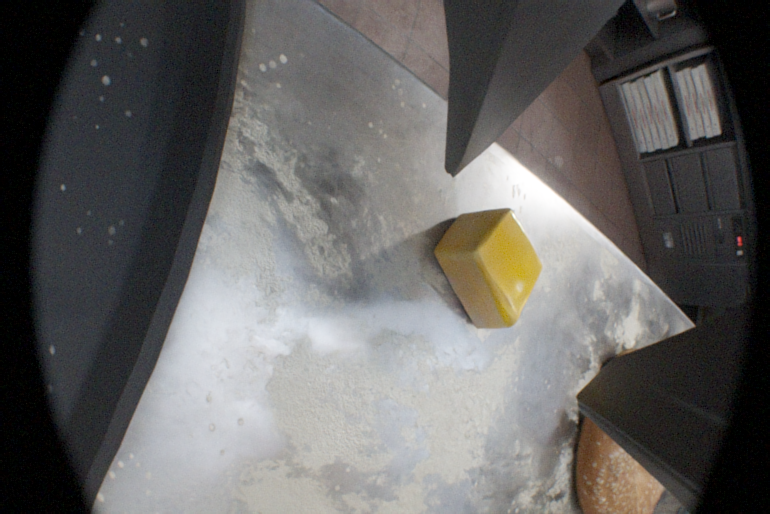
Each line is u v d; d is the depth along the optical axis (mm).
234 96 79
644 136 1638
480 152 66
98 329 71
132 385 67
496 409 134
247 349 89
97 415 65
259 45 90
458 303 124
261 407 91
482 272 99
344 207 102
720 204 1424
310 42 97
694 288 1747
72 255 68
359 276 105
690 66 1299
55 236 66
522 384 141
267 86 91
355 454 103
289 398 94
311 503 97
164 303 70
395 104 111
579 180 1638
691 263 1704
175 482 80
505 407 136
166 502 78
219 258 86
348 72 103
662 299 213
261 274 90
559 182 1554
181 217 73
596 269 169
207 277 84
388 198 110
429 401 117
